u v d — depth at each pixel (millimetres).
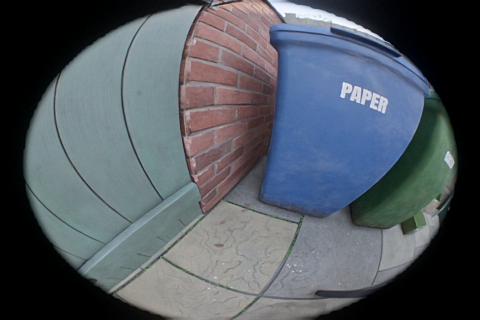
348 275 160
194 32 88
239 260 329
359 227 419
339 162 300
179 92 205
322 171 345
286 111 280
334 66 141
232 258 337
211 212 544
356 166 278
